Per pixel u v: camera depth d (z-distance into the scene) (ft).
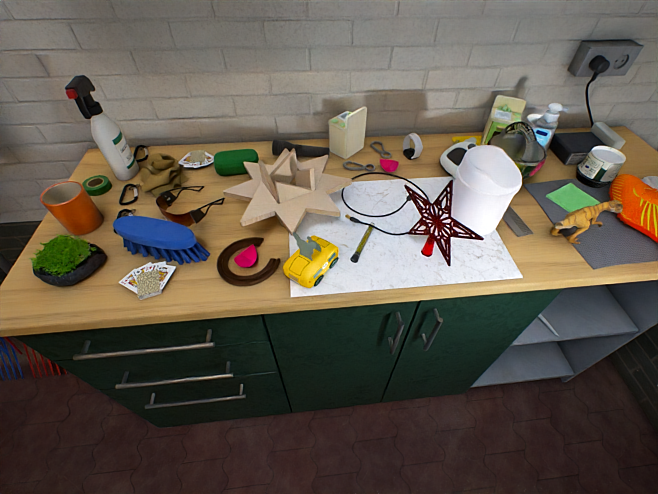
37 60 2.694
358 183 2.996
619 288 3.851
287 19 2.672
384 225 2.662
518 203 2.877
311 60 2.921
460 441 4.338
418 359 3.353
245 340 2.633
